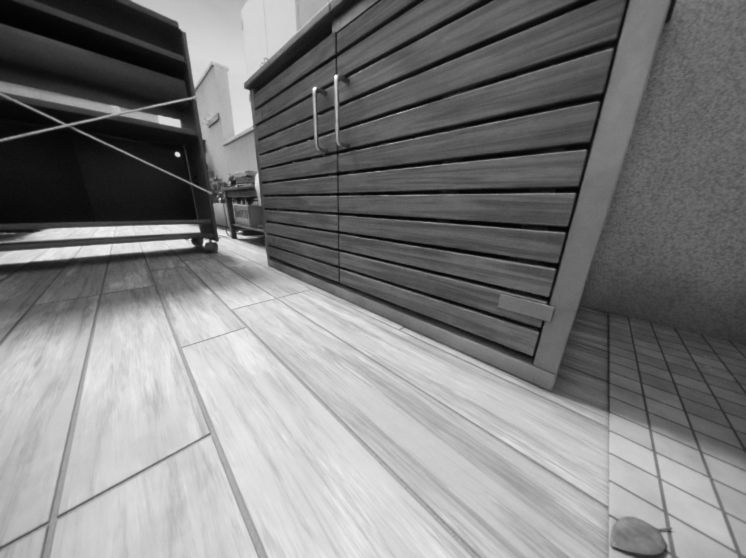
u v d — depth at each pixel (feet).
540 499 0.913
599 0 1.020
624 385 1.516
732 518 0.851
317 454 1.059
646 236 2.340
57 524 0.797
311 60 2.396
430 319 2.093
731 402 1.393
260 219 6.672
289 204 3.278
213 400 1.330
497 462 1.046
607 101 1.066
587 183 1.165
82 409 1.243
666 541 0.788
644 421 1.253
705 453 1.088
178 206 5.509
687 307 2.241
